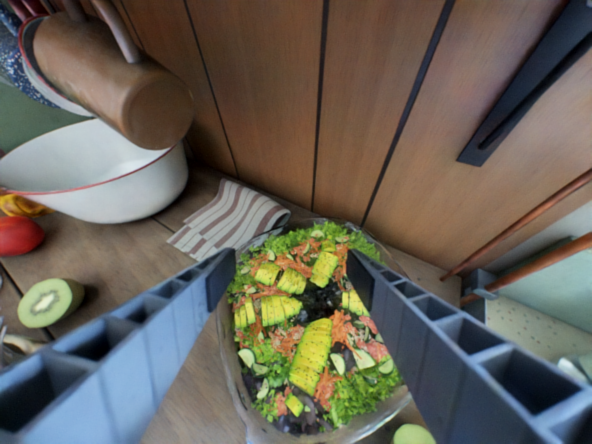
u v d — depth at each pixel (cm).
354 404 17.1
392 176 25.4
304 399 16.9
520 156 17.7
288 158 33.1
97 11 34.2
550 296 22.2
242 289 23.5
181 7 25.5
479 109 17.1
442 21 15.0
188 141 47.1
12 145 48.1
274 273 23.3
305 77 23.0
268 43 22.7
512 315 24.1
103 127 38.2
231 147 39.6
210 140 41.9
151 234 34.7
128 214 30.7
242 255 25.6
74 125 35.7
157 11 27.8
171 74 17.8
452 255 28.6
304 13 19.1
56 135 34.2
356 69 19.9
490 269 26.8
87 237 34.3
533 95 12.7
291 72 23.5
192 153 50.0
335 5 17.6
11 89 45.1
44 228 35.6
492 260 25.8
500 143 17.1
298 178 35.1
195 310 6.4
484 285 24.6
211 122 37.7
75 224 36.2
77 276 29.5
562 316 23.1
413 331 5.1
